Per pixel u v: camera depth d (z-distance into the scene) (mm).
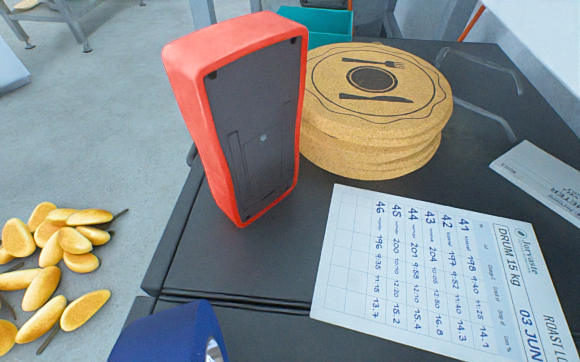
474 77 478
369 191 314
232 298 239
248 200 259
